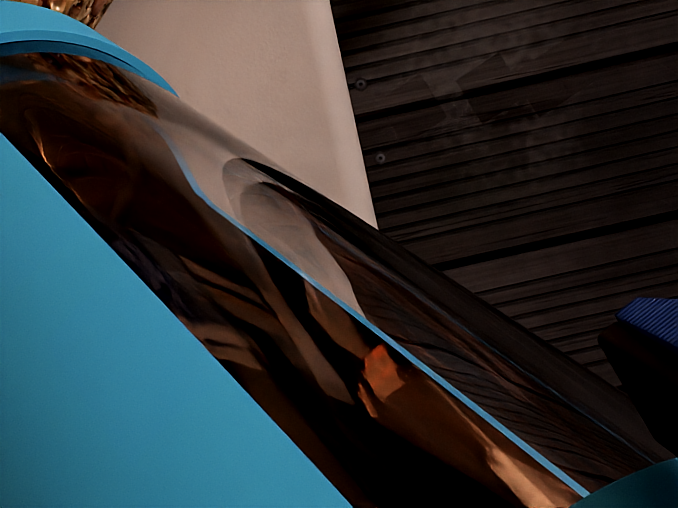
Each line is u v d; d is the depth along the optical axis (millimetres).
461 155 837
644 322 60
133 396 83
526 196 843
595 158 843
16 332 99
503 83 833
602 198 847
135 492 77
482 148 837
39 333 96
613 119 840
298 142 302
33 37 165
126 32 296
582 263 851
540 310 854
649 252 853
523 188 842
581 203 846
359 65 824
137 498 76
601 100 838
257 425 75
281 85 300
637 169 846
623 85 837
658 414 62
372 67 824
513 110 835
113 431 82
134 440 80
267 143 301
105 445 82
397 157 834
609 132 841
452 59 827
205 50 297
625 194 848
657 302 61
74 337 93
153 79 180
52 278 101
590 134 840
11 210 113
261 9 297
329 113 302
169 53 297
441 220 842
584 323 857
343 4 818
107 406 84
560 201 845
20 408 92
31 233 108
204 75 298
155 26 296
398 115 832
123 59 175
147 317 90
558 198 845
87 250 101
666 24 834
